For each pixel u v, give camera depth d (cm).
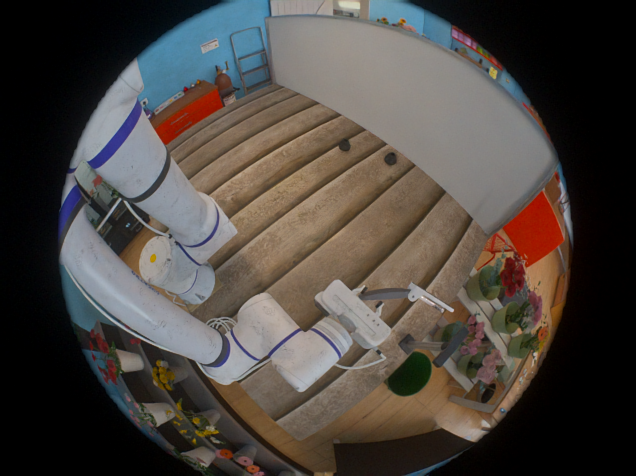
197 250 58.6
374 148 107.7
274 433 119.0
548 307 135.2
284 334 42.0
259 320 43.1
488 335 90.1
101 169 15.2
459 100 55.9
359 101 101.3
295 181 99.0
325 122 117.1
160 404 79.7
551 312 127.7
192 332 30.9
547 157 29.9
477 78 39.6
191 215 43.5
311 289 79.6
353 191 96.2
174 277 56.4
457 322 87.0
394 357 68.4
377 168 101.8
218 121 123.9
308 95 128.7
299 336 43.0
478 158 67.5
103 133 11.0
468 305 99.3
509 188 60.4
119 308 18.7
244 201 95.4
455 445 57.1
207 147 112.8
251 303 44.9
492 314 95.1
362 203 93.7
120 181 20.0
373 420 122.8
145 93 121.7
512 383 59.3
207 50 134.0
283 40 94.9
